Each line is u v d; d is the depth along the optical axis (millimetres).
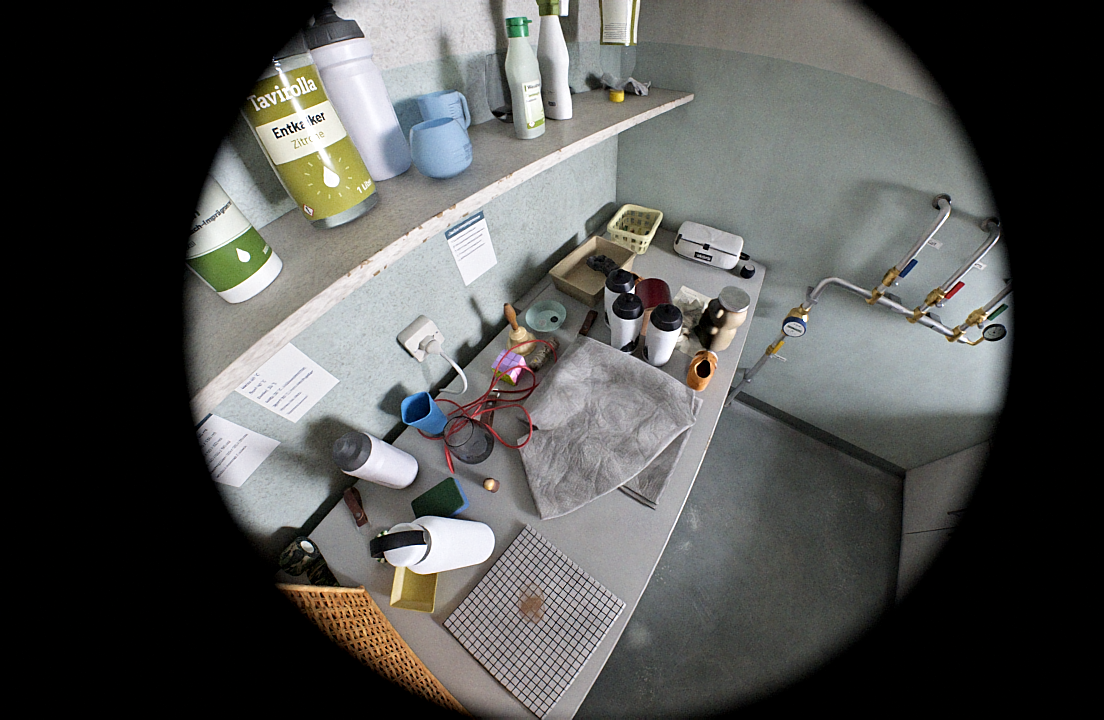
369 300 453
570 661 341
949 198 515
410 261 496
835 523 1125
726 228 954
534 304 800
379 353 509
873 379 983
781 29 510
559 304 802
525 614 382
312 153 202
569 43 566
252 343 161
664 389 617
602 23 468
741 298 613
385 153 305
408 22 306
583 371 652
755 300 848
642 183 1011
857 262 767
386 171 319
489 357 717
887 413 1037
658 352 645
